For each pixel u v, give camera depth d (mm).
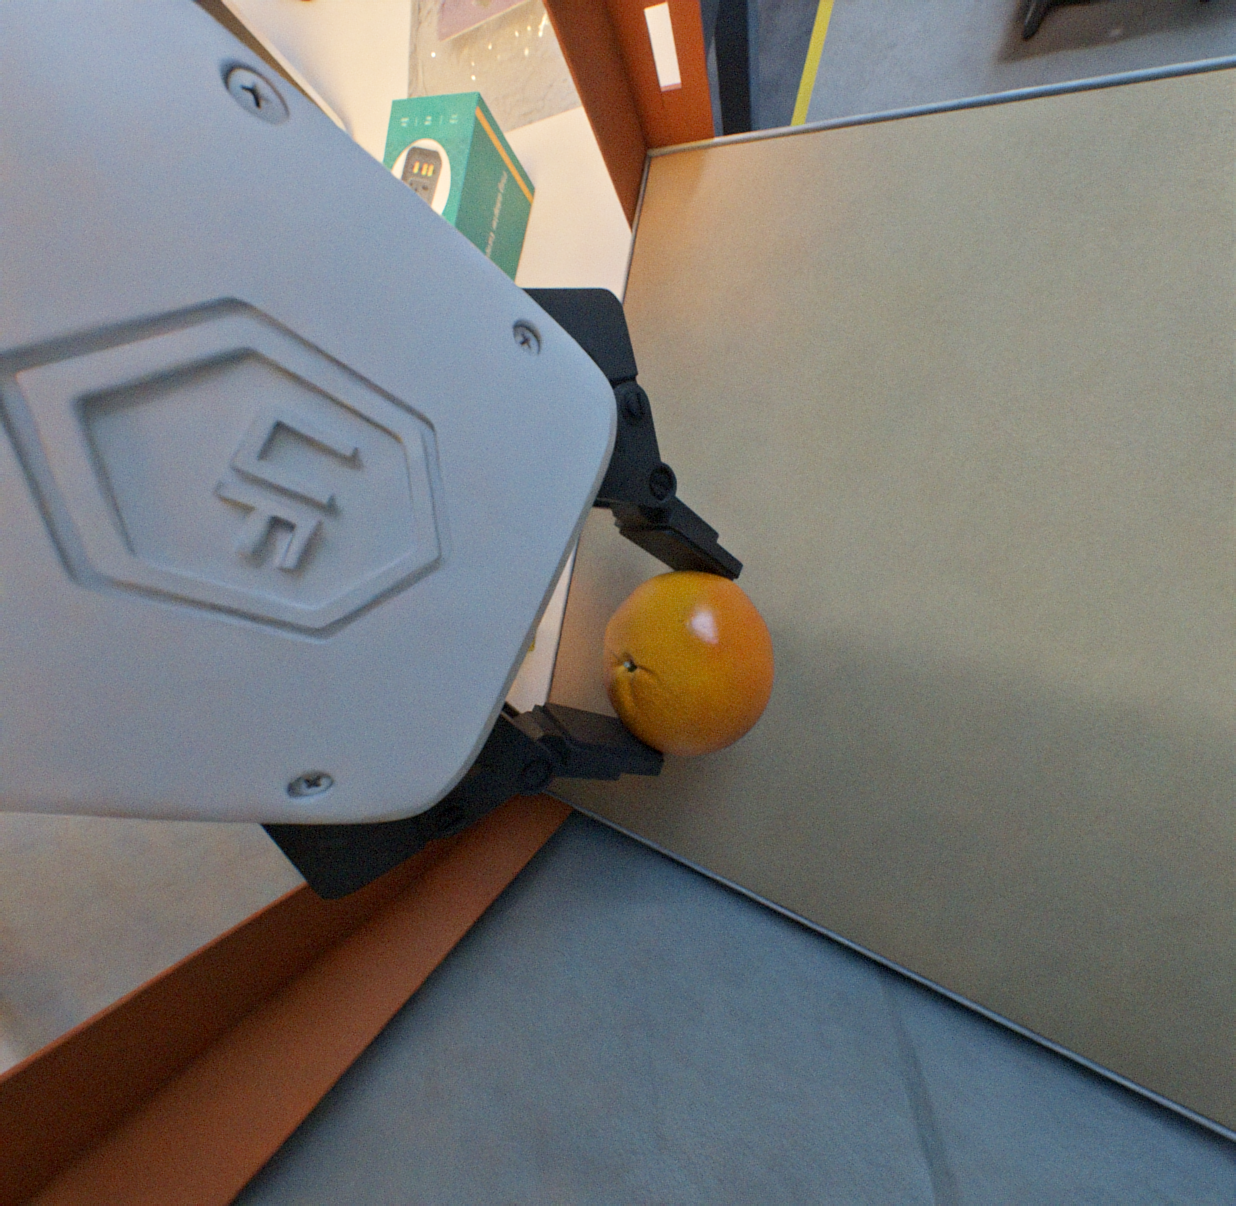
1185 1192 118
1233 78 108
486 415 59
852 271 144
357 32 327
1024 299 127
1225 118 109
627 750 109
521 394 61
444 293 53
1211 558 116
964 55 855
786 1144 109
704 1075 120
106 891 132
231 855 153
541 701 308
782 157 150
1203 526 117
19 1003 102
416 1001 121
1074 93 120
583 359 68
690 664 96
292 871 153
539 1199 90
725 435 165
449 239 53
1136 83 116
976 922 145
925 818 149
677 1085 116
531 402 62
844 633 154
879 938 158
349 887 78
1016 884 140
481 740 70
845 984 159
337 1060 96
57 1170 73
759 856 173
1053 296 125
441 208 238
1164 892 126
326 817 57
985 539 136
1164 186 114
